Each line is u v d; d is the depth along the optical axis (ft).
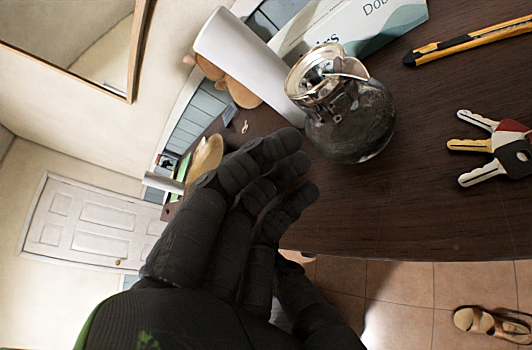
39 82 1.236
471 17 0.228
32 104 1.614
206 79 1.415
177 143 2.694
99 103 1.744
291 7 0.787
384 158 0.387
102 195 4.670
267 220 0.284
